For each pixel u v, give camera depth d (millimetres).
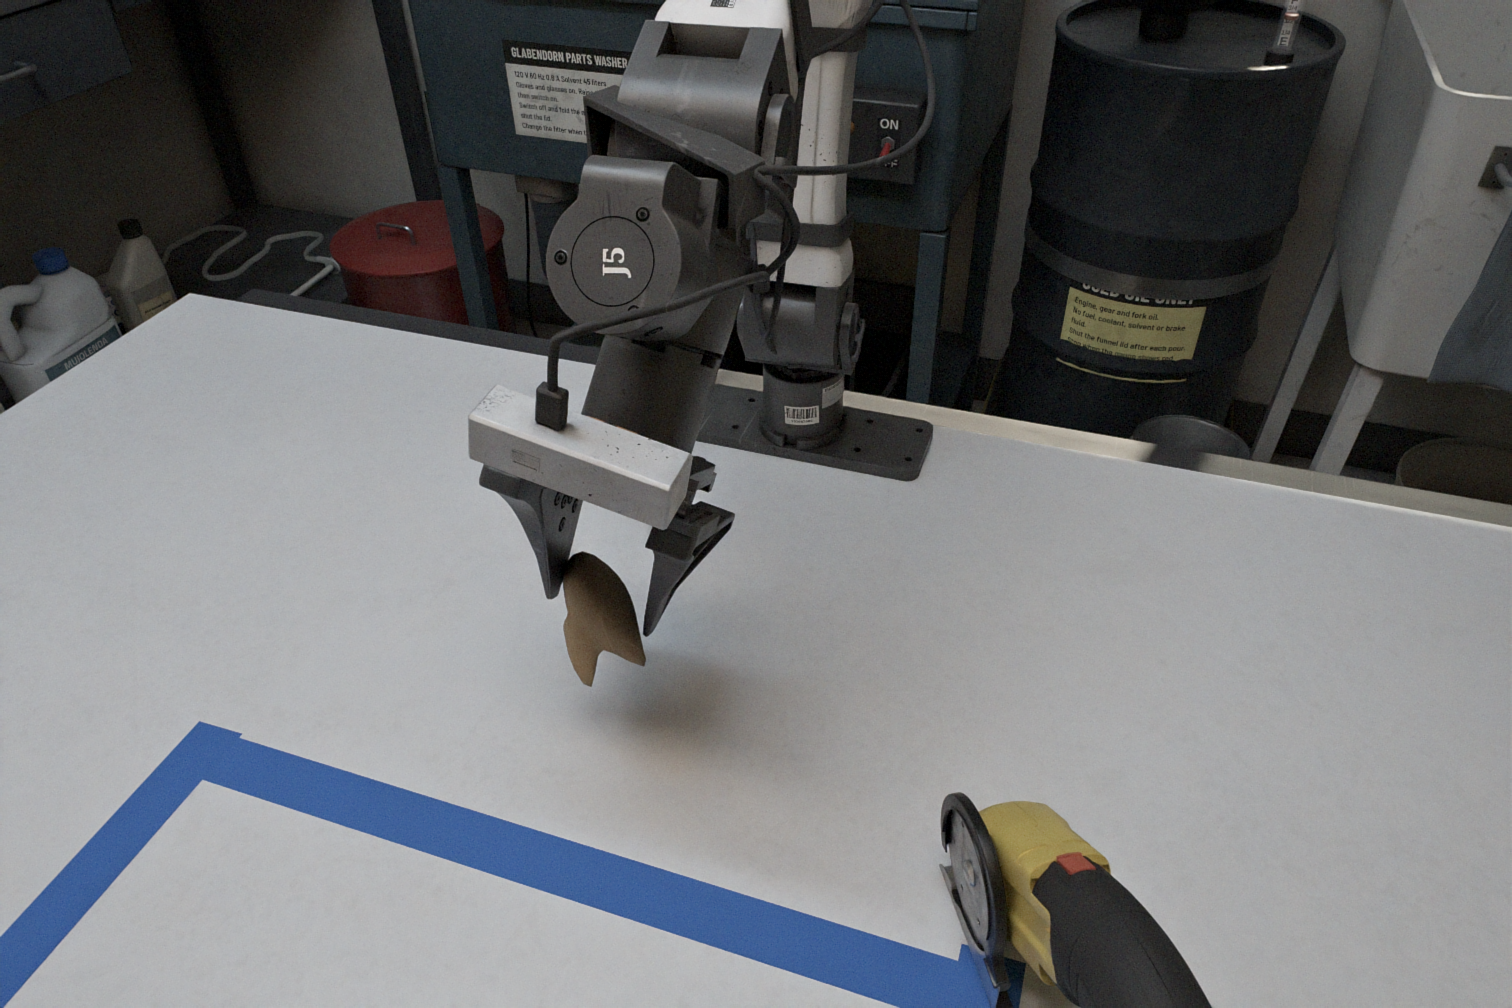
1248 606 703
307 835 579
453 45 1487
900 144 1307
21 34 1413
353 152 2390
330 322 1016
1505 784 592
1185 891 545
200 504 803
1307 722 628
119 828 583
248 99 2402
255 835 579
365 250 1851
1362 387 1347
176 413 899
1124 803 586
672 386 493
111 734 634
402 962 522
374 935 533
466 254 1702
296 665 675
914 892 547
